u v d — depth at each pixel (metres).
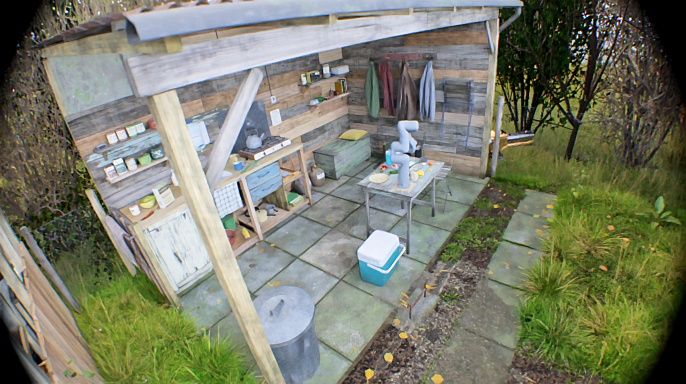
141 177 2.964
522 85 4.821
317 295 2.821
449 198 3.957
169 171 3.175
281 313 1.945
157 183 3.104
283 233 3.731
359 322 2.515
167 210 2.718
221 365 2.212
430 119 4.151
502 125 5.777
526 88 5.030
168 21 0.653
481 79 3.685
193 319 2.686
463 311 2.472
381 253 2.703
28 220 3.180
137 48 0.825
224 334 2.552
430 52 3.910
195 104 3.223
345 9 1.075
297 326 1.879
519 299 2.486
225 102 3.488
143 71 0.854
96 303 2.794
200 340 2.521
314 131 4.718
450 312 2.485
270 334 1.844
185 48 0.931
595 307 2.253
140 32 0.613
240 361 2.268
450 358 2.141
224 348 2.297
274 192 3.927
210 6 0.746
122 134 2.632
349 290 2.827
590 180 3.814
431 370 2.085
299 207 4.055
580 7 3.857
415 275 2.884
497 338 2.216
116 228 2.511
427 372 2.077
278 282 3.018
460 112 4.047
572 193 3.591
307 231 3.706
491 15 3.117
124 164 2.808
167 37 0.710
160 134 0.978
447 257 3.042
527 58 4.429
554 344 2.066
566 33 3.666
